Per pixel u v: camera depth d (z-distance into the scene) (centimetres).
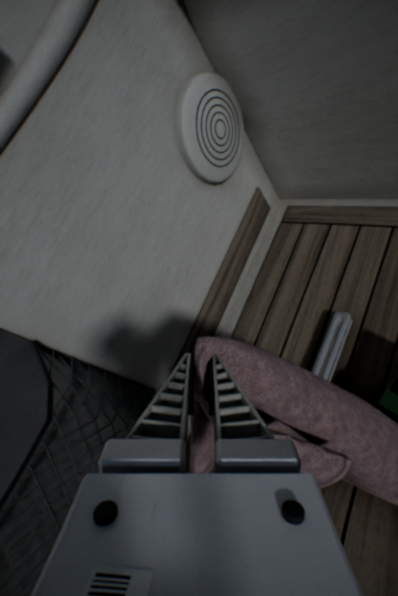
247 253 66.3
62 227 37.3
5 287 33.9
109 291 43.5
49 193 35.6
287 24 41.4
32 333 36.8
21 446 37.8
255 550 8.0
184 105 46.0
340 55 41.9
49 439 40.3
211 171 52.0
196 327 58.0
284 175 65.2
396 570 38.8
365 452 29.5
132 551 8.0
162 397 15.1
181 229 51.5
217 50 47.7
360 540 40.8
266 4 40.7
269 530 8.5
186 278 54.4
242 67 48.4
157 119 44.5
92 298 41.8
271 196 70.0
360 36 39.7
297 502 9.0
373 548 40.0
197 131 48.1
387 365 47.4
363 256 56.5
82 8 34.8
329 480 24.2
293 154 59.4
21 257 34.6
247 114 55.6
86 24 35.8
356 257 57.1
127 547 8.1
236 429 13.2
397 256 53.7
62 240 37.6
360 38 39.9
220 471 10.9
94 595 7.3
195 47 47.3
